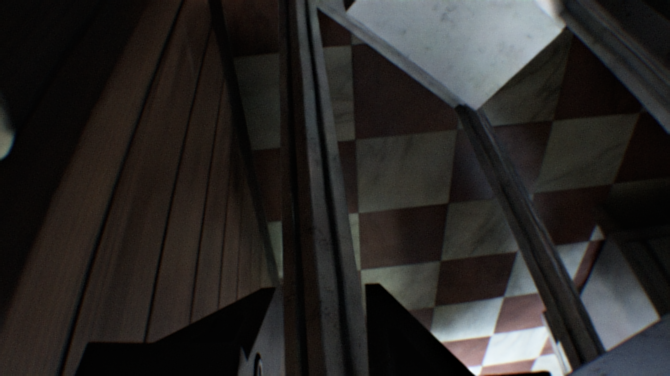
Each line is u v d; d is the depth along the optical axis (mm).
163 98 536
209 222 696
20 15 262
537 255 725
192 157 639
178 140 581
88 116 345
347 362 311
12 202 243
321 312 317
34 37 277
